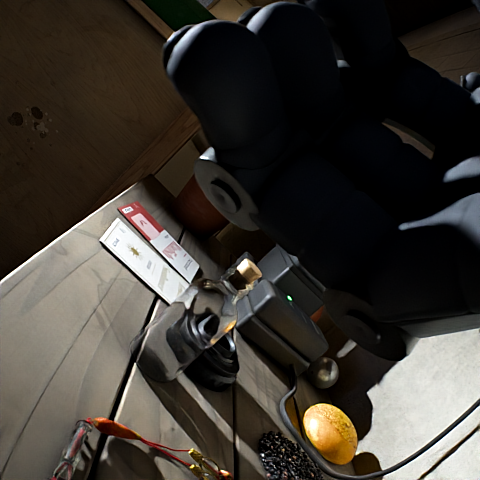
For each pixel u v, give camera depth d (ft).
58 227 2.928
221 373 1.119
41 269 0.923
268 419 1.269
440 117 0.199
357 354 2.088
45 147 2.793
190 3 2.529
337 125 0.199
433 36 6.346
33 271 0.891
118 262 1.279
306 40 0.167
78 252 1.122
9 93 2.695
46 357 0.731
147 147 2.806
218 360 1.130
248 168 0.167
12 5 2.535
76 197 2.879
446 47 5.175
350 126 0.194
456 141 0.196
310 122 0.192
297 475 1.062
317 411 1.422
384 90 0.202
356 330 0.171
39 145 2.788
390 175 0.189
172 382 1.017
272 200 0.167
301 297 1.808
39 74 2.671
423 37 6.931
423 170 0.189
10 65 2.646
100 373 0.825
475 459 1.106
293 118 0.178
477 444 1.149
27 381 0.647
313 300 1.820
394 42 0.202
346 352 2.174
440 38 5.847
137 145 2.801
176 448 0.826
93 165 2.828
